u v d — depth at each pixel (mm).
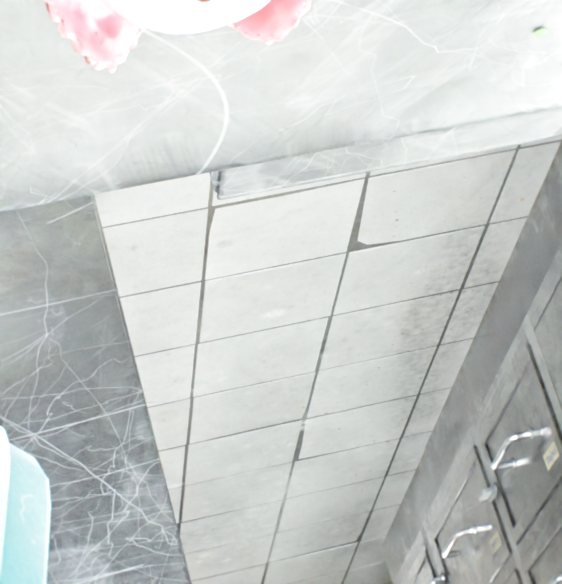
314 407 3048
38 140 285
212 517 3464
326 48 283
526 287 2623
